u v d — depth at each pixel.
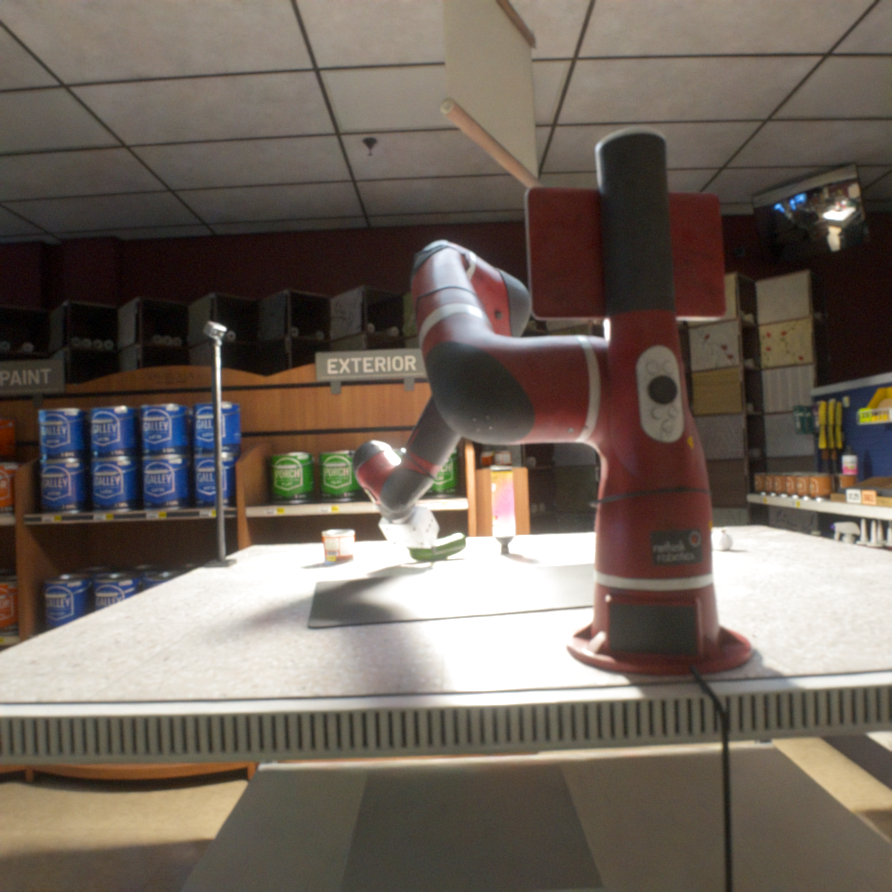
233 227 4.918
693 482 0.718
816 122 3.614
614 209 0.747
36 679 0.714
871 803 1.910
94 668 0.752
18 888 1.653
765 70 3.099
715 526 4.267
